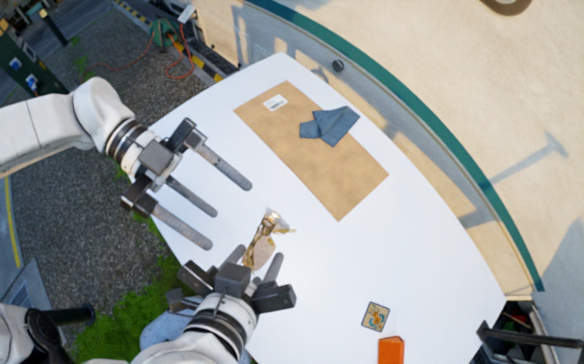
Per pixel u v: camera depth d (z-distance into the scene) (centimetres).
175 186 34.5
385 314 56.7
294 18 87.7
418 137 84.2
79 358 111.8
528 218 53.2
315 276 59.6
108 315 121.8
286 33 100.6
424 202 65.0
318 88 75.5
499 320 118.6
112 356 114.9
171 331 97.5
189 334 17.8
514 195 55.6
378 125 100.4
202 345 16.9
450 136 69.3
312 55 100.3
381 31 61.8
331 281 59.2
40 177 147.4
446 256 60.6
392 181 66.5
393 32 58.4
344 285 59.0
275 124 70.5
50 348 26.0
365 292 58.4
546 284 52.6
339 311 57.3
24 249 130.6
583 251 32.3
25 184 146.1
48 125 15.8
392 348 50.1
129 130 23.9
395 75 72.3
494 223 70.6
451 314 56.1
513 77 34.4
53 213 138.7
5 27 58.5
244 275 23.5
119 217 138.1
